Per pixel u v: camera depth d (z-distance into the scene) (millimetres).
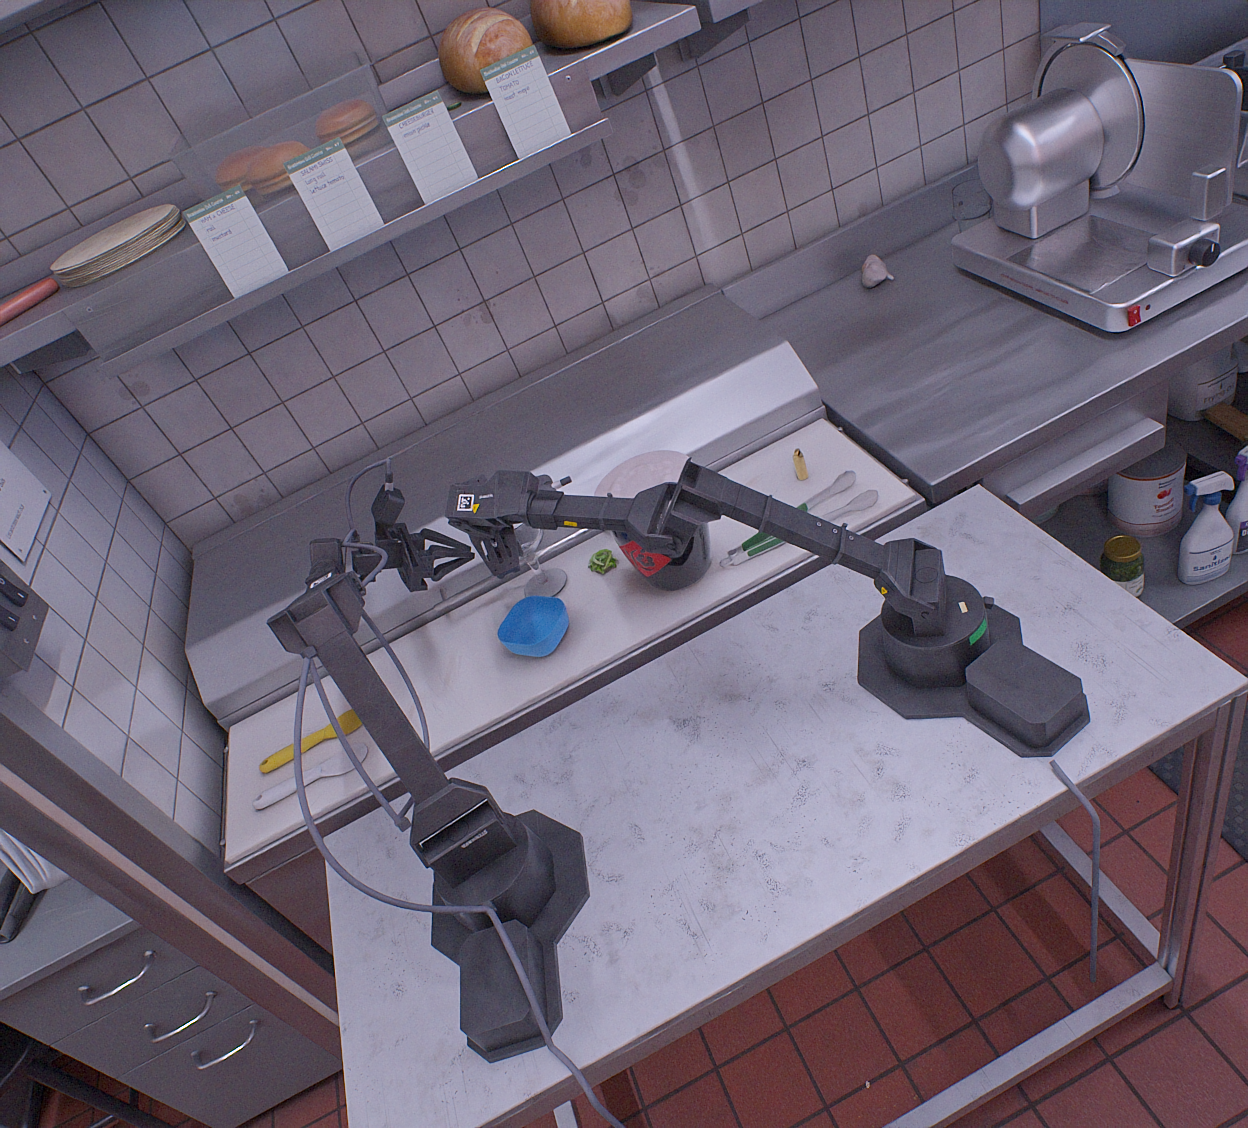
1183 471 1935
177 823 1250
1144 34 1870
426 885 1129
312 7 1360
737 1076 1675
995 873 1792
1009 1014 1598
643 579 1402
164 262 1192
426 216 1250
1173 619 1848
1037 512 1470
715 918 969
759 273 1839
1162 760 1836
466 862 1000
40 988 1493
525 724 1308
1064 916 1688
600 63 1251
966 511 1296
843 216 1863
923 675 1069
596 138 1272
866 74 1716
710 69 1612
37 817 1103
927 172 1874
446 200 1248
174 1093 1765
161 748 1307
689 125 1654
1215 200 1362
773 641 1237
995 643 1043
